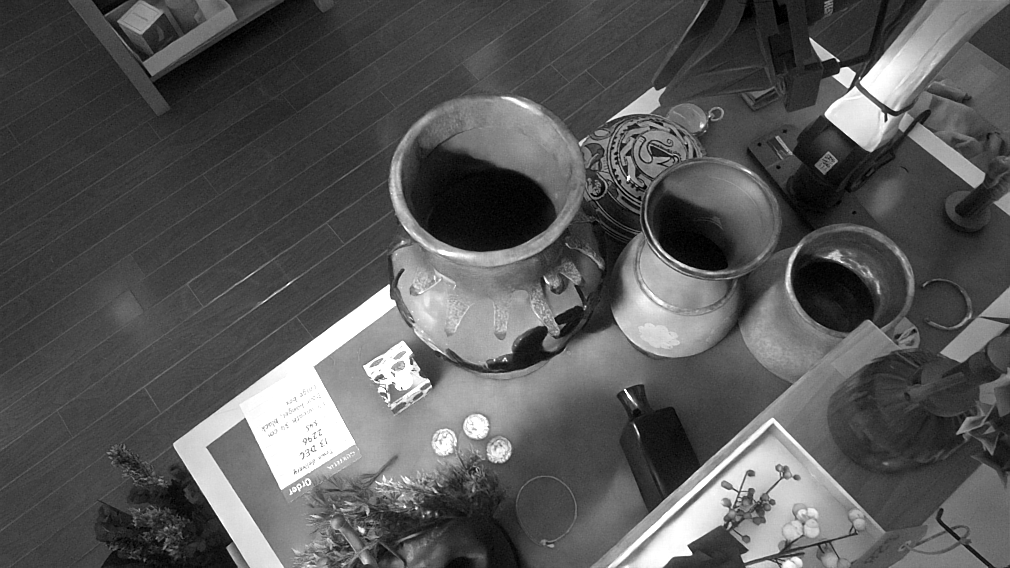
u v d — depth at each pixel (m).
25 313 1.755
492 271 0.609
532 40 1.996
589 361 0.877
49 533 1.559
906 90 0.738
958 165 0.955
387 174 1.857
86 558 1.537
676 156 0.848
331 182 1.855
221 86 1.983
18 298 1.771
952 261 0.906
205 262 1.785
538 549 0.800
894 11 1.978
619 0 2.034
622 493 0.818
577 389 0.865
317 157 1.885
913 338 0.849
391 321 0.908
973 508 0.506
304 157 1.887
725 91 0.531
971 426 0.279
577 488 0.822
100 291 1.768
